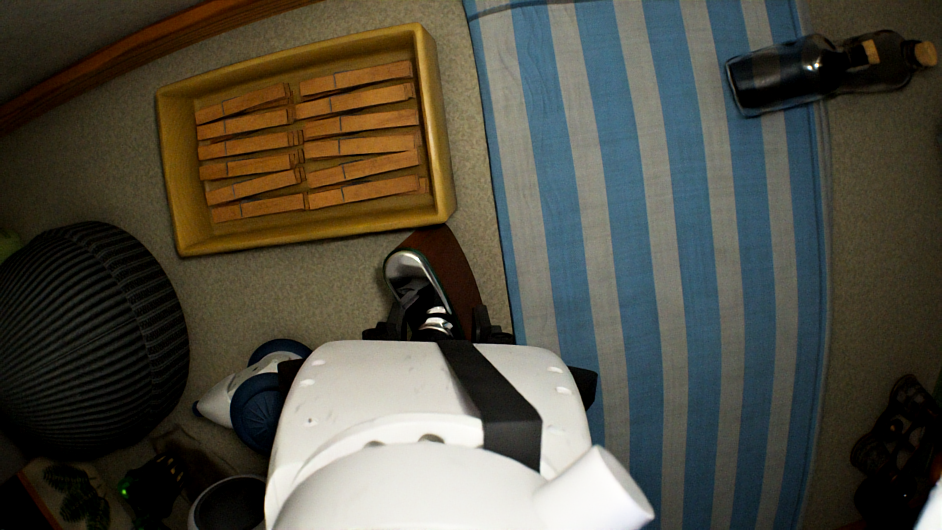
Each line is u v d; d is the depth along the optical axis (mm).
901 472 311
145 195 382
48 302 287
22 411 275
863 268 340
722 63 316
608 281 360
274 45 345
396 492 89
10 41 224
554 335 373
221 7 297
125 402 329
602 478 88
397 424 115
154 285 372
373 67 317
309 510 91
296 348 381
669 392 375
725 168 333
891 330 348
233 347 405
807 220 333
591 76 328
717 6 306
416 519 81
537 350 210
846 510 392
